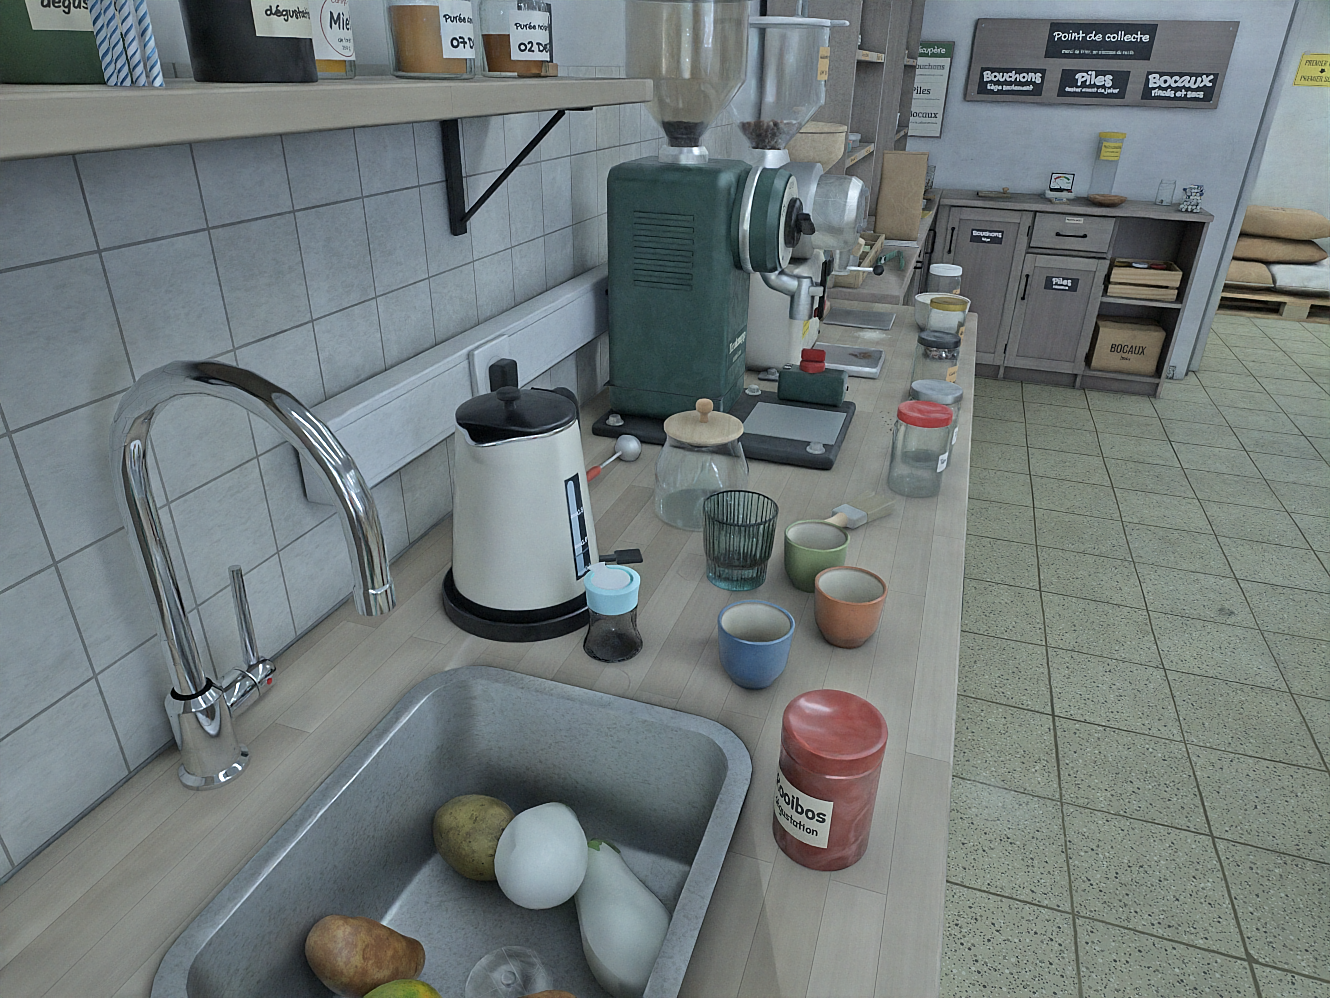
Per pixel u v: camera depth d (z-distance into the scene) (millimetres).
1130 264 4223
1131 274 4070
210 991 568
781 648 780
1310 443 3755
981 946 1562
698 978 551
